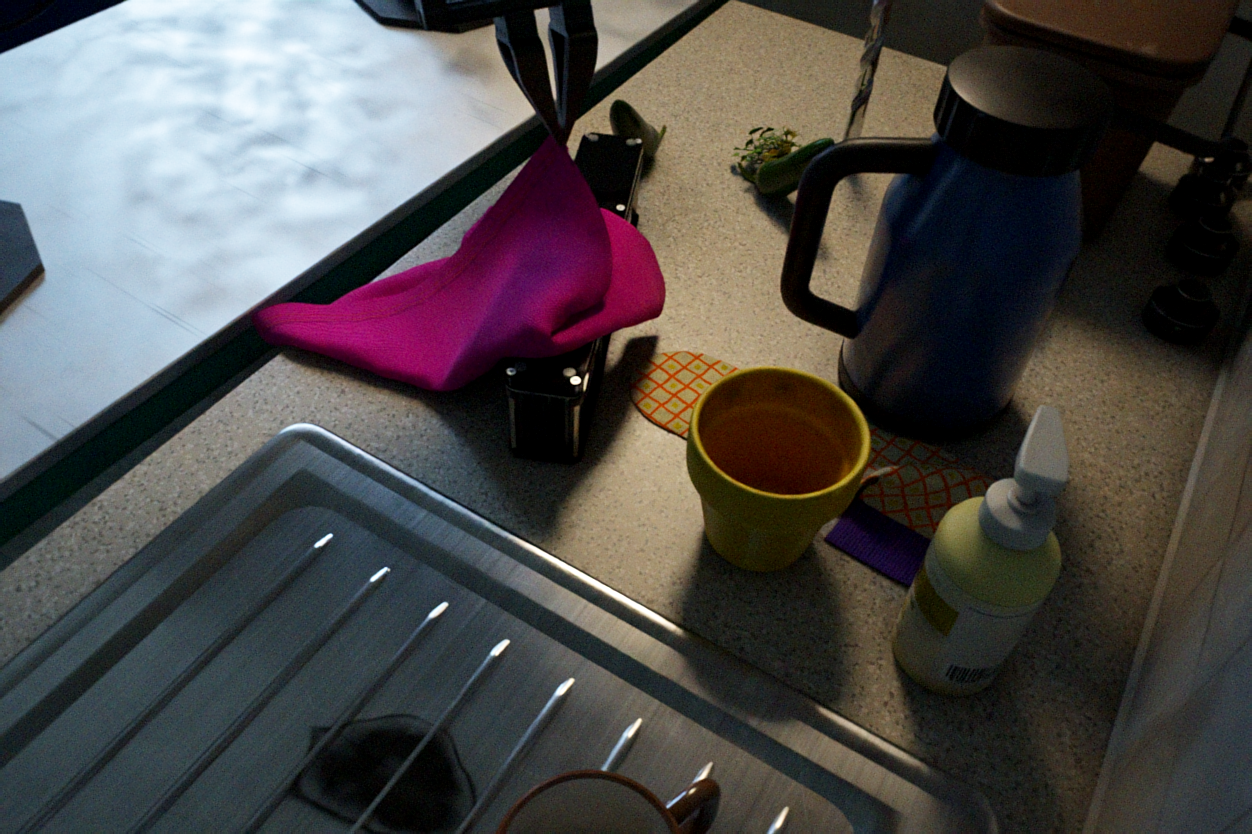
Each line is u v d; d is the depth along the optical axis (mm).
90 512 629
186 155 894
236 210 844
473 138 935
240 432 679
